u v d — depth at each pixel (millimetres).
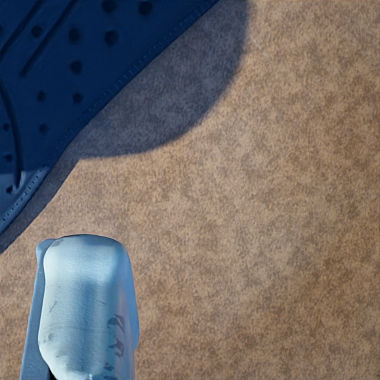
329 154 341
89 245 146
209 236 332
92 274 140
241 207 334
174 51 316
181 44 316
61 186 312
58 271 141
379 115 345
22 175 300
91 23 296
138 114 316
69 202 313
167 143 321
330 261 350
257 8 322
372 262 356
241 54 324
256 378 349
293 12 327
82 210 315
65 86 298
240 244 336
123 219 321
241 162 331
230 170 330
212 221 331
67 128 303
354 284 355
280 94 331
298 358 353
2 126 294
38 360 125
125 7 298
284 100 332
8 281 312
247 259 338
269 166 335
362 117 343
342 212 348
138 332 149
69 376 121
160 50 307
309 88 334
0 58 291
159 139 320
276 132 333
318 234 346
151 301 329
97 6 296
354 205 349
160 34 306
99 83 302
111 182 317
